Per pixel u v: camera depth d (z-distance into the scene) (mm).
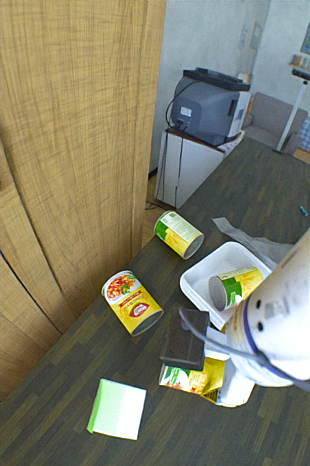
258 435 288
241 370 181
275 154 1085
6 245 306
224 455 266
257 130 2270
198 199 715
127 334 406
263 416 311
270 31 2930
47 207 362
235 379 213
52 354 359
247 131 2171
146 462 255
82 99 311
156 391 338
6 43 171
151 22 320
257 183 837
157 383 348
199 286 493
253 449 271
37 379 323
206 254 562
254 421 305
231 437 287
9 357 423
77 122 328
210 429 297
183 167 1466
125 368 361
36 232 364
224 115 1108
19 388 306
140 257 535
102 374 349
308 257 118
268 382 159
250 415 313
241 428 297
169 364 230
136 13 288
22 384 312
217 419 309
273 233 645
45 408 293
